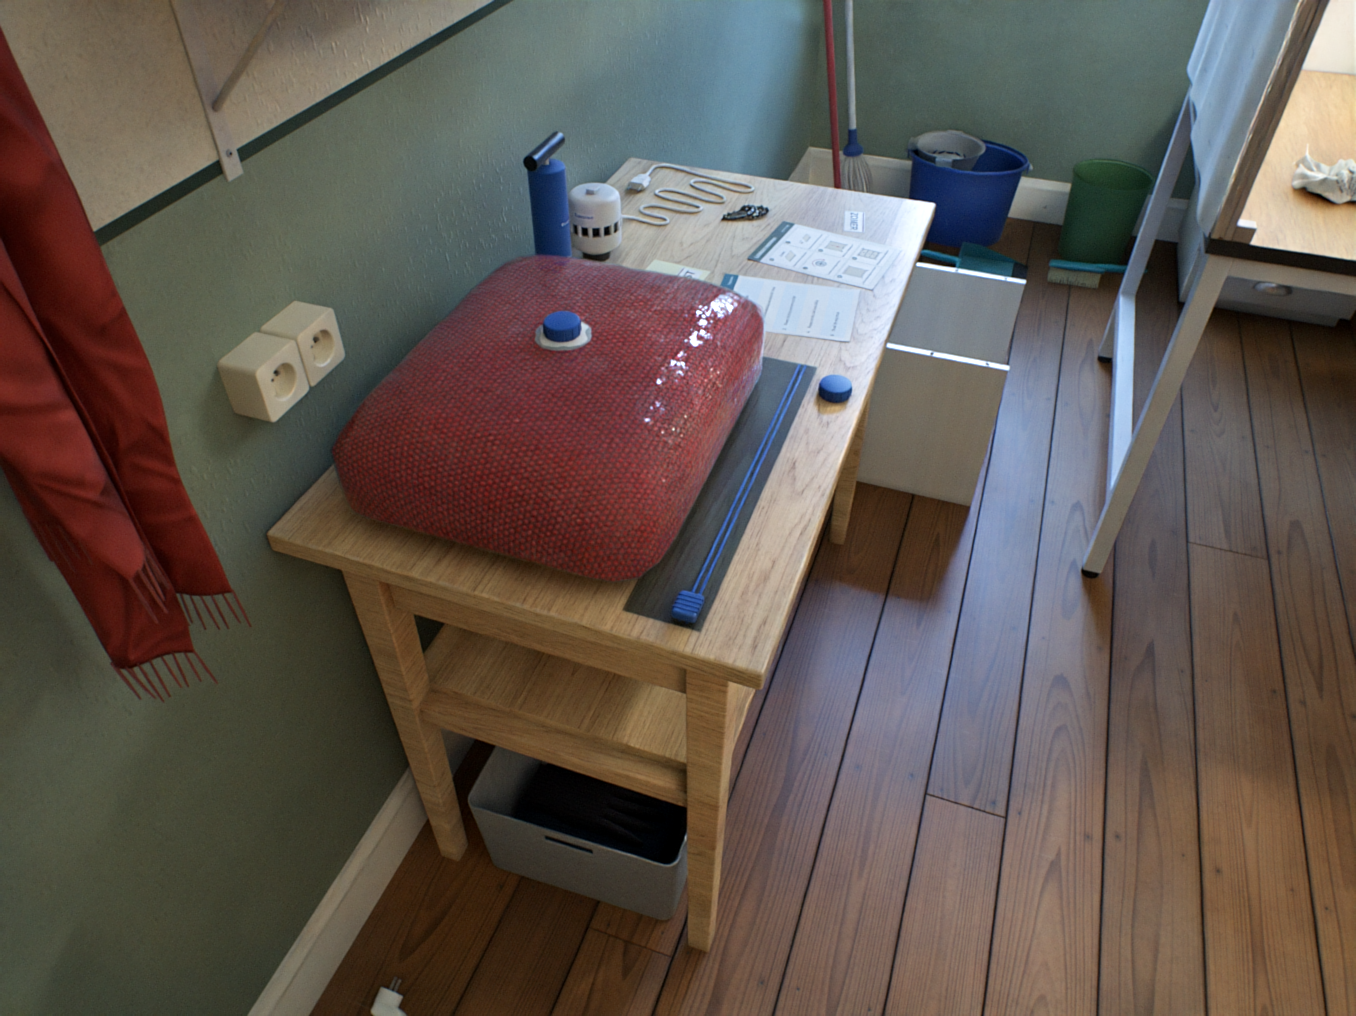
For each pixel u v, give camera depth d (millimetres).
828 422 1249
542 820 1616
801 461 1191
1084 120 3138
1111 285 3051
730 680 973
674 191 1751
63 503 683
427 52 1206
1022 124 3210
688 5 2024
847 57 3117
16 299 614
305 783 1325
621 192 1751
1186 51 2924
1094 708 1864
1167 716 1851
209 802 1140
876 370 1357
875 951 1523
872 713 1855
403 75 1171
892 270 1541
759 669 955
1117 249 3089
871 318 1435
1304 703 1873
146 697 1004
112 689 957
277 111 989
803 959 1514
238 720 1156
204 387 981
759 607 1015
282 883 1328
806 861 1634
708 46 2204
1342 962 1511
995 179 3058
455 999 1470
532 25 1435
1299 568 2140
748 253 1583
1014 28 3042
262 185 993
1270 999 1471
